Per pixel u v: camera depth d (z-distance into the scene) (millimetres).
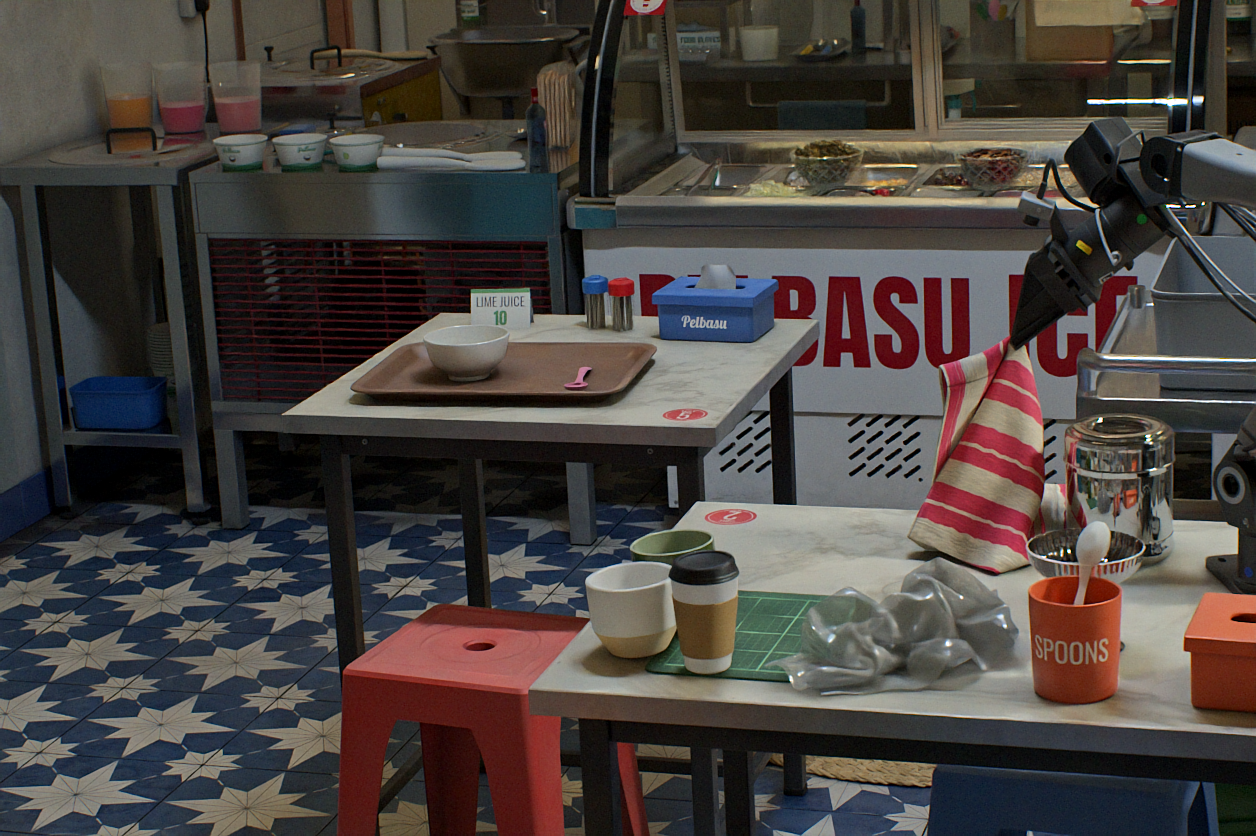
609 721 2452
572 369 3598
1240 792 3473
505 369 3618
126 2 5935
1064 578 2362
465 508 4008
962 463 2712
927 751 2364
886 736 2328
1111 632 2303
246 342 6141
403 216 5160
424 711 3294
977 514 2709
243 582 5123
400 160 5174
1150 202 2591
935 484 2726
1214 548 2715
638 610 2449
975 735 2303
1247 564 2549
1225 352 3185
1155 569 2659
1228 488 2549
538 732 3252
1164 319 3195
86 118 5773
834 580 2677
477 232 5123
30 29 5530
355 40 7211
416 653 3376
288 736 4321
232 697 4510
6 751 4320
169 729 4379
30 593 5124
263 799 4069
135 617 4950
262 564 5228
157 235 6113
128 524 5547
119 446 5949
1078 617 2287
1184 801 2895
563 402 3435
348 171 5188
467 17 7220
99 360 5861
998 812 2897
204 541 5399
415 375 3611
